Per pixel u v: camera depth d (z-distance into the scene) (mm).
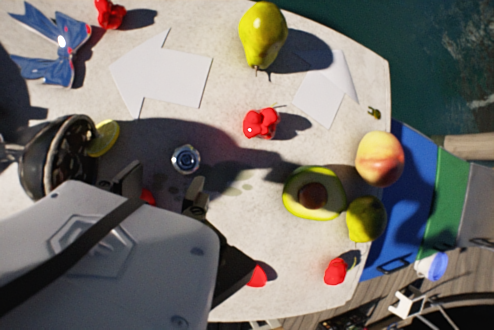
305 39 304
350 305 1440
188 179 275
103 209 88
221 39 272
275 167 304
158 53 250
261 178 300
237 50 279
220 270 106
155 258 75
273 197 307
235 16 273
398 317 1654
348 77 327
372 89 345
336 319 1380
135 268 67
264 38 226
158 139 261
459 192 720
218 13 266
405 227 569
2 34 191
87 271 53
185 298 64
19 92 196
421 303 1506
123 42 234
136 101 249
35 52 198
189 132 271
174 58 257
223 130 282
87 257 60
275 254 314
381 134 290
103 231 71
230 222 293
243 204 296
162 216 99
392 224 544
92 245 61
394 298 1670
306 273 332
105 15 187
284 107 302
